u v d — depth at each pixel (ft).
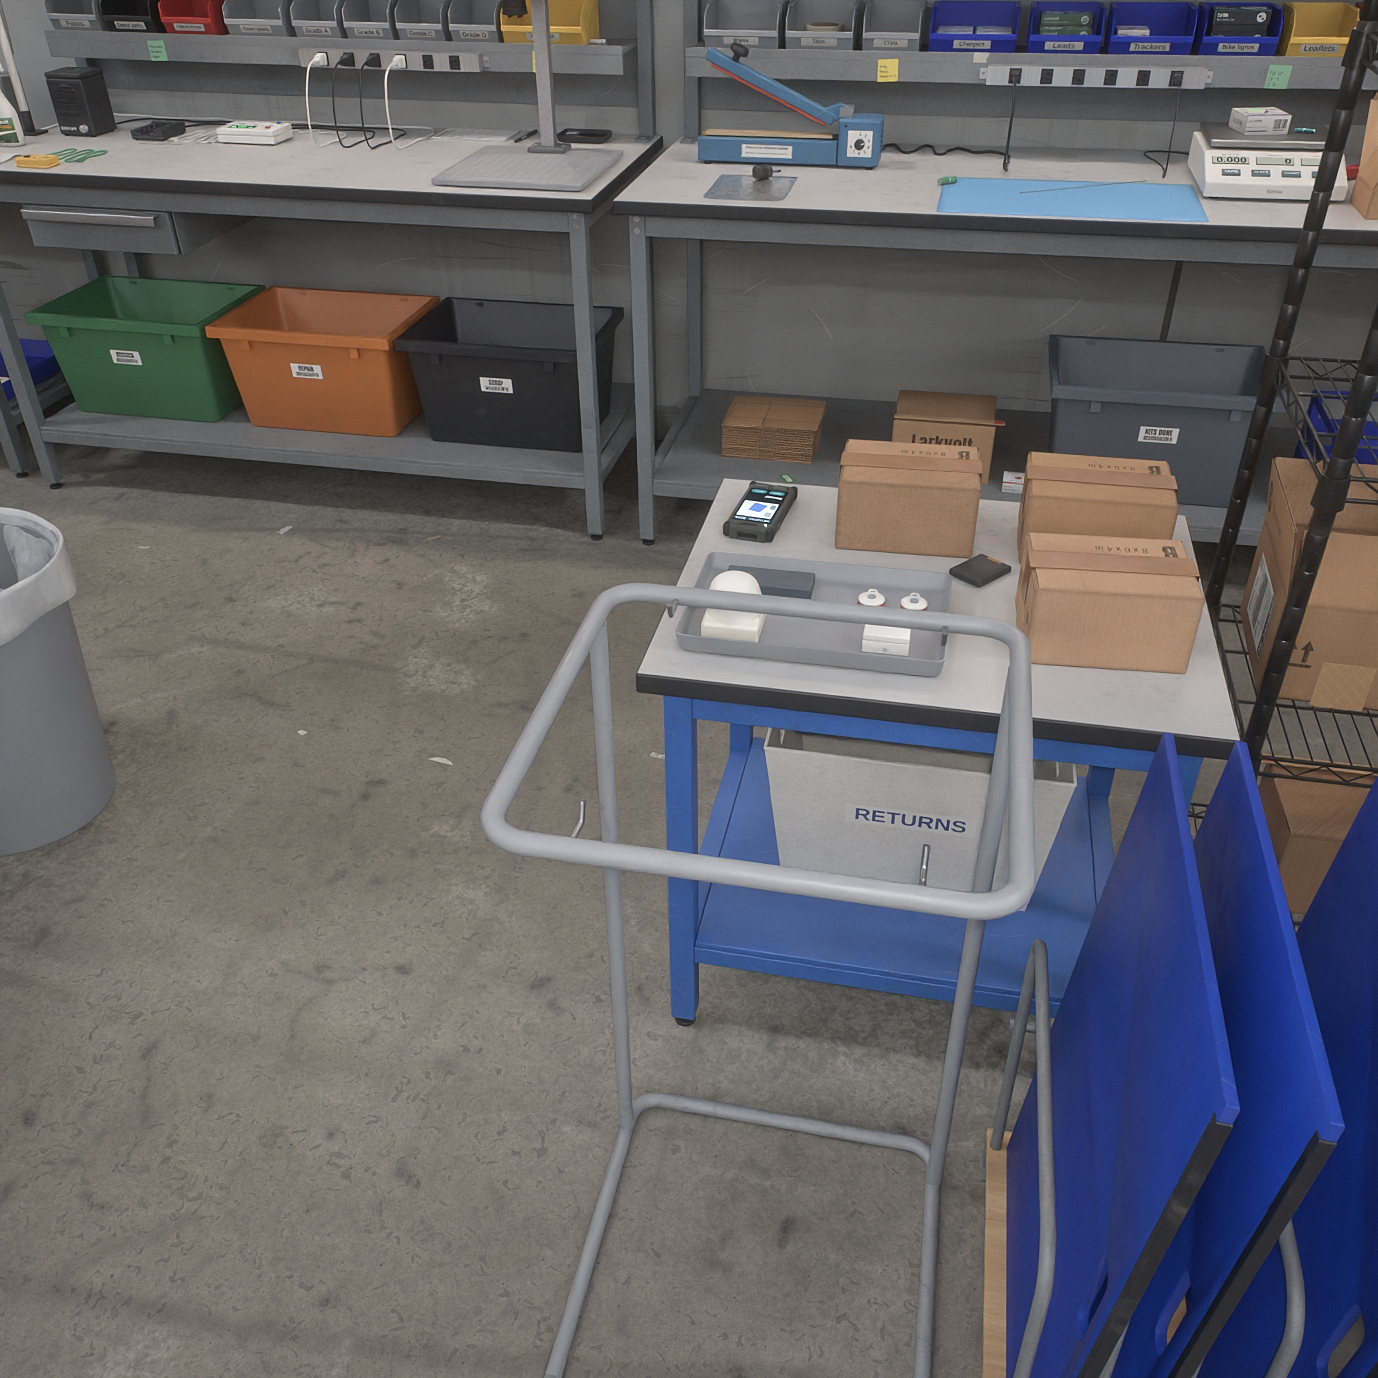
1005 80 10.173
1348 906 4.464
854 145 10.262
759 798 7.407
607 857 3.470
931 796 6.222
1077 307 11.751
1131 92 10.675
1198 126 10.730
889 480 6.141
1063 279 11.639
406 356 11.753
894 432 10.807
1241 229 8.864
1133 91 10.668
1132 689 5.306
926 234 9.418
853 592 5.974
